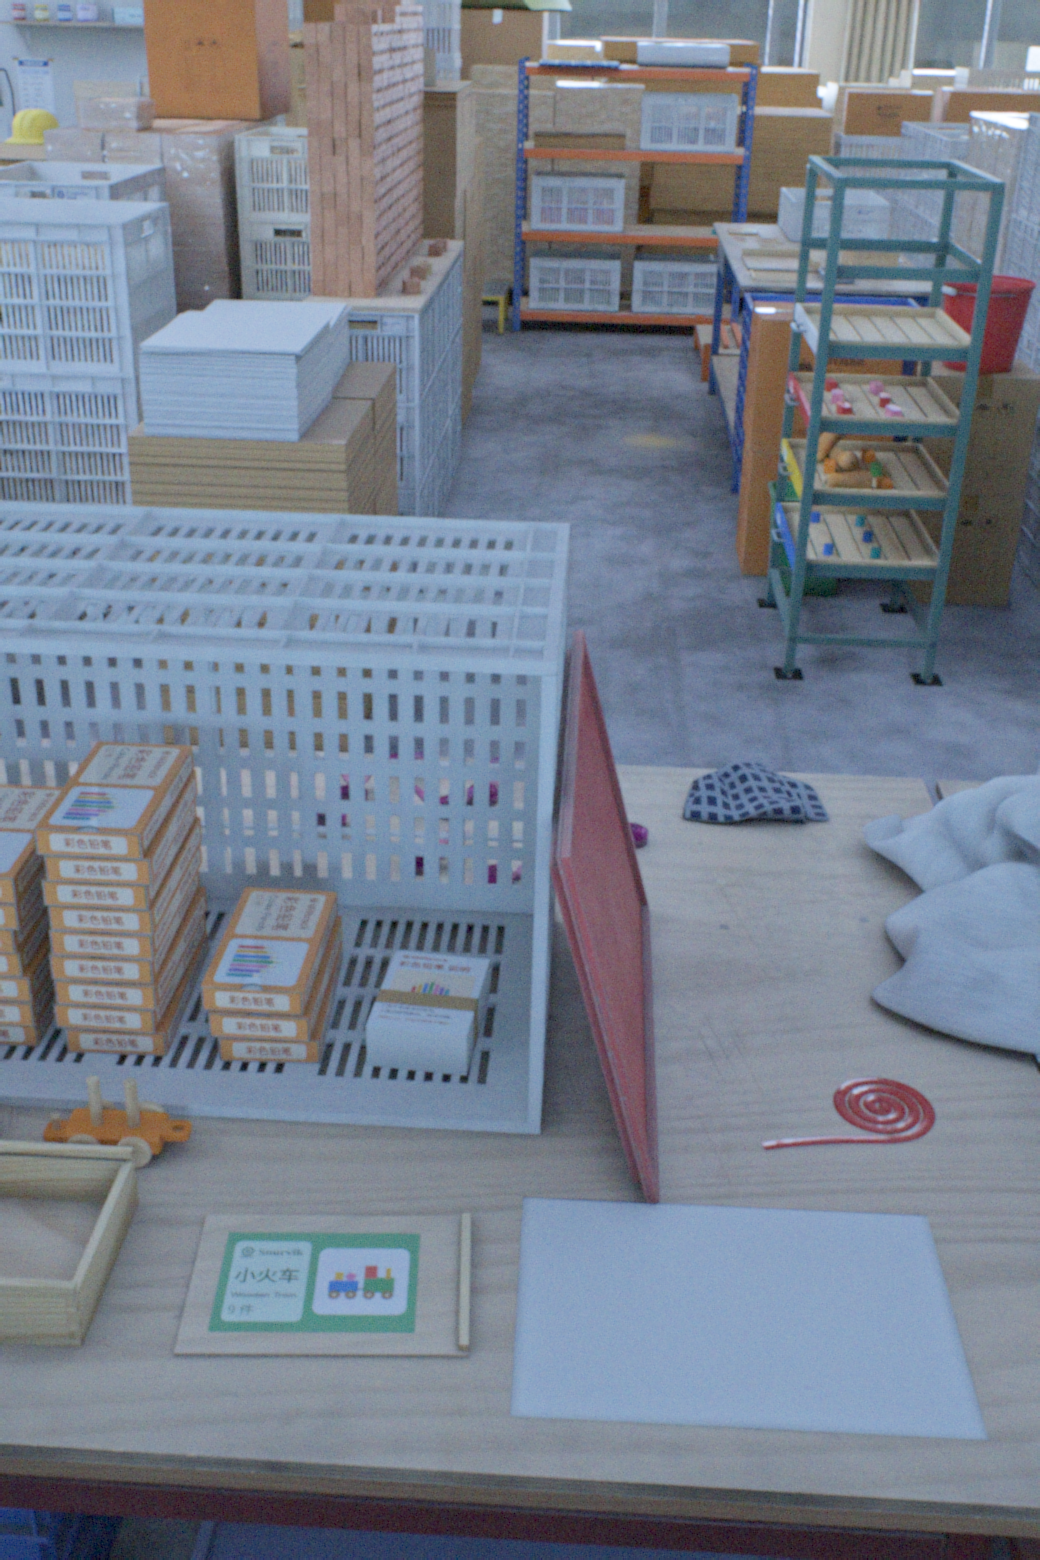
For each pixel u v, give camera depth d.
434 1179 1.446
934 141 8.049
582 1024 1.672
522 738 1.751
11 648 1.316
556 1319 1.295
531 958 1.763
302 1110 1.511
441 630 1.380
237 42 6.157
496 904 1.846
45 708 1.766
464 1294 1.304
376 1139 1.495
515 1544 1.620
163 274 4.561
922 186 3.978
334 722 1.754
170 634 1.350
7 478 4.455
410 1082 1.555
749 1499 1.156
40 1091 1.528
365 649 1.335
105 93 9.279
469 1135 1.504
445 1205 1.415
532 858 1.816
